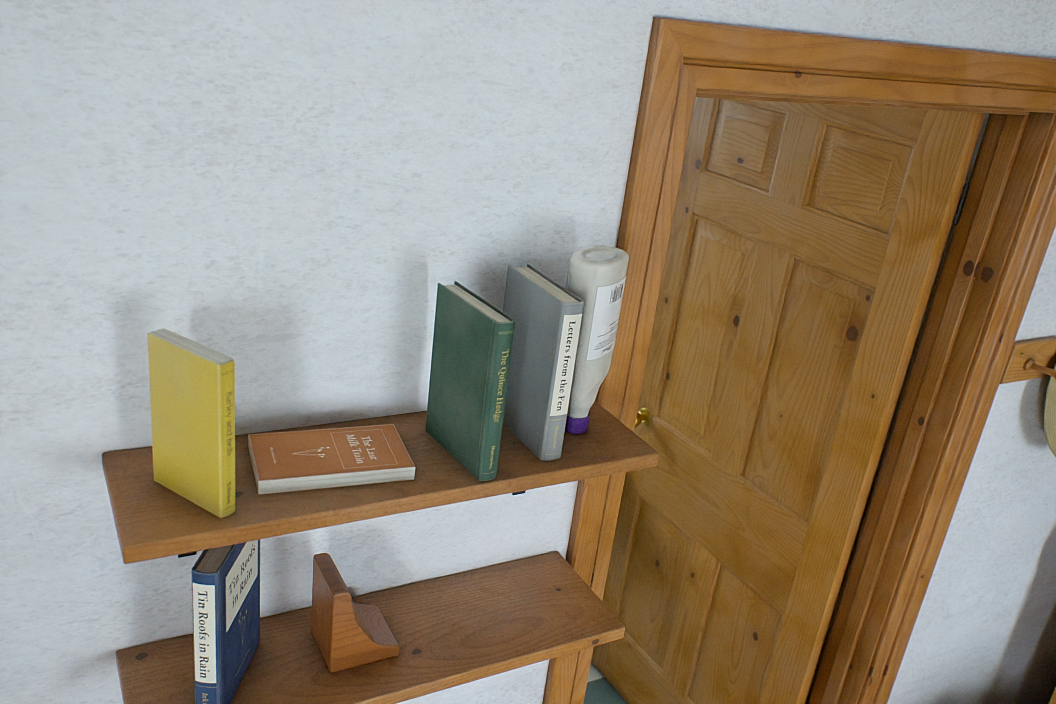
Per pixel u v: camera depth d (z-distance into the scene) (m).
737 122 2.257
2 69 0.867
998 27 1.491
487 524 1.392
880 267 1.951
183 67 0.940
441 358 1.134
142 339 1.031
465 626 1.290
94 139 0.927
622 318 1.328
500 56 1.100
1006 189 1.740
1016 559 2.285
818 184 2.075
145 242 0.991
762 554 2.346
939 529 2.002
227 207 1.017
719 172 2.336
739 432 2.367
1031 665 2.591
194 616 1.017
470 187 1.151
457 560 1.392
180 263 1.017
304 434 1.114
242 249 1.044
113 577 1.131
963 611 2.261
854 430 2.056
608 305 1.150
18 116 0.888
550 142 1.180
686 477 2.565
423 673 1.196
